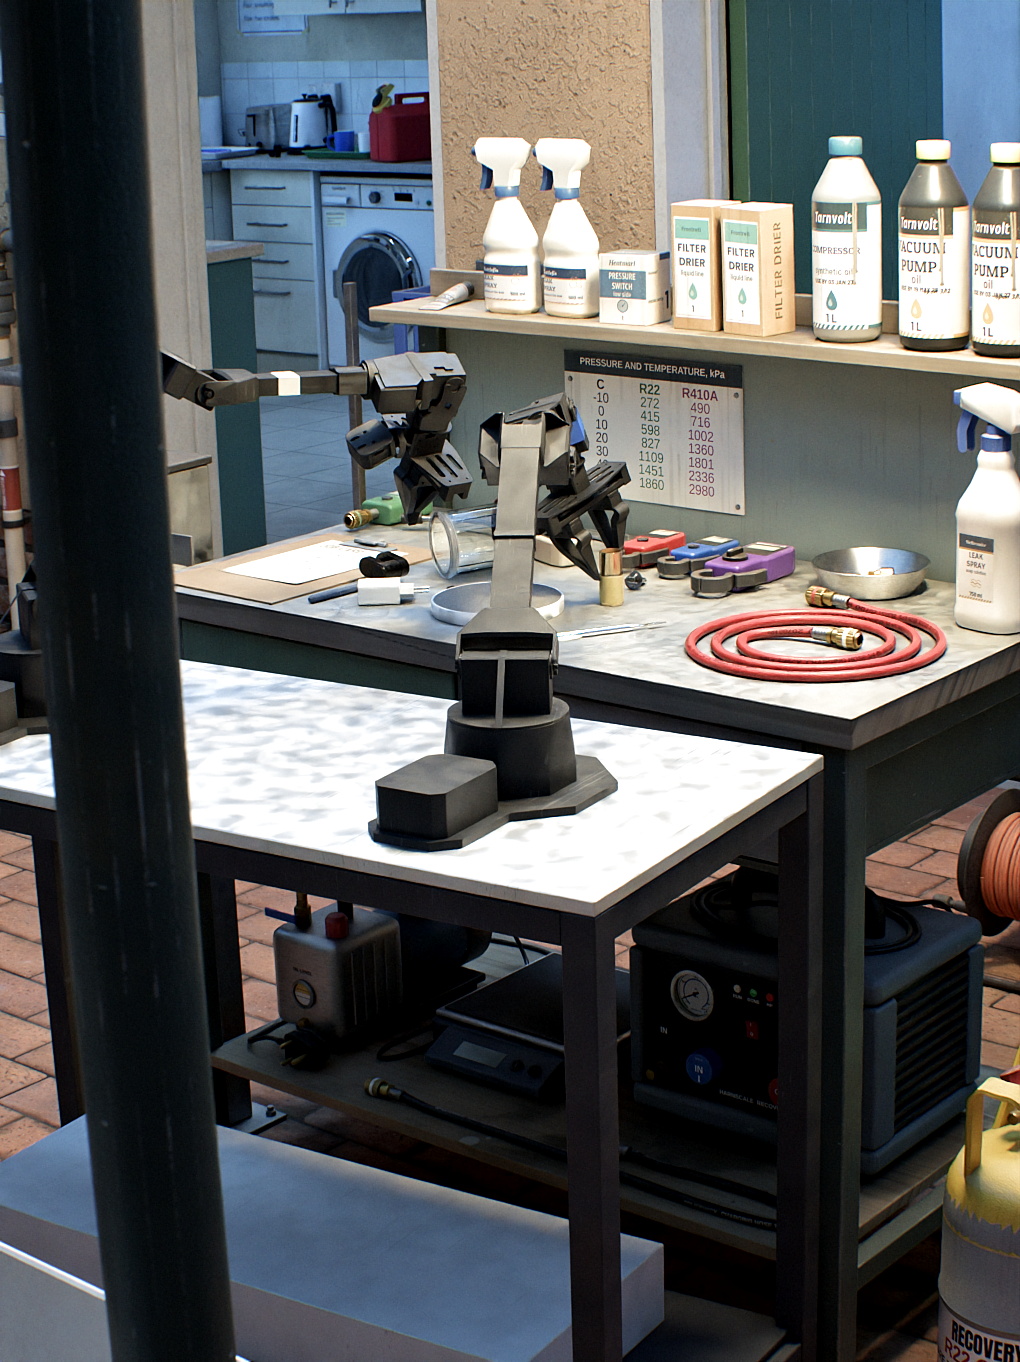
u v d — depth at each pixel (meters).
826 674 2.774
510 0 5.153
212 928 3.472
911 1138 3.091
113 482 1.051
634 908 2.348
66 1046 3.348
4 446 6.356
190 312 6.190
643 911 2.364
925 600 3.110
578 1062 2.332
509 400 3.613
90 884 1.100
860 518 3.278
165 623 1.083
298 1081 3.399
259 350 10.275
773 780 2.588
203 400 2.851
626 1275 2.763
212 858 2.517
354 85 10.304
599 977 2.303
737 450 3.376
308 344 9.998
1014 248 2.957
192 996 1.129
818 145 5.384
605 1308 2.395
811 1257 2.807
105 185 1.020
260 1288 2.758
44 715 2.863
